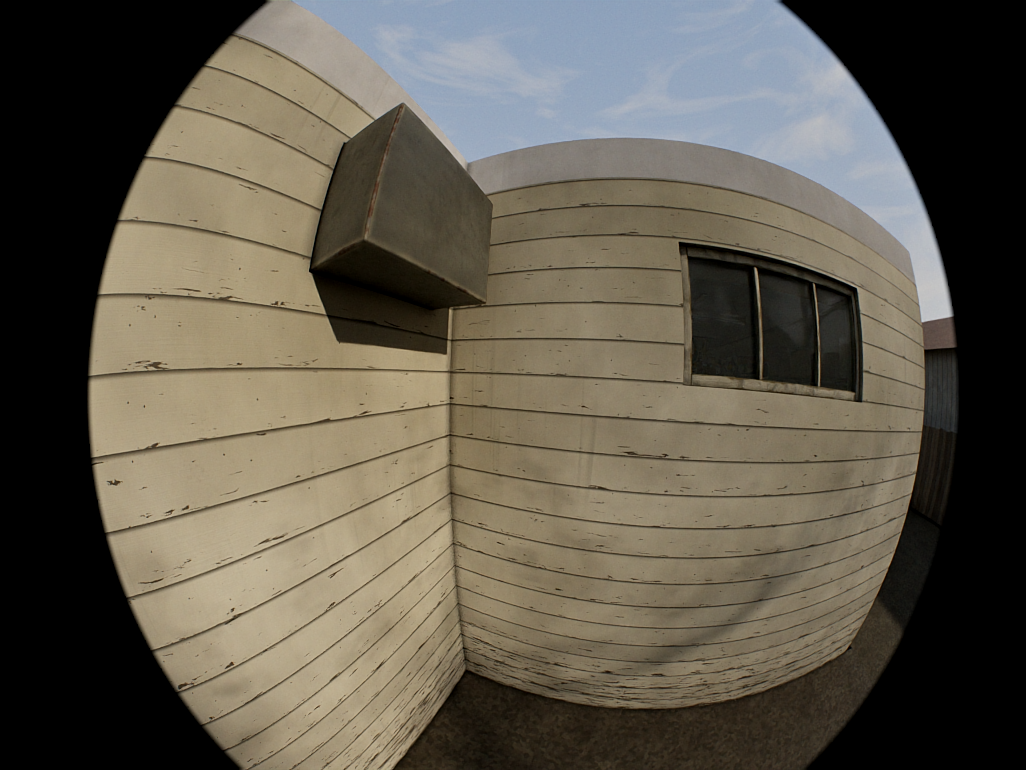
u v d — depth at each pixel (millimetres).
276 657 318
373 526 815
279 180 361
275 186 357
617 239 995
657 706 961
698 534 932
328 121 420
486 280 1013
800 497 741
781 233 713
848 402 616
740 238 804
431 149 585
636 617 1027
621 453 1040
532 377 1148
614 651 1064
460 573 1340
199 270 224
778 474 795
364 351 778
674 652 951
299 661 389
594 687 1105
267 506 439
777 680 630
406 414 998
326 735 315
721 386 914
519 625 1239
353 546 717
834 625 484
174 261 146
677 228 904
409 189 547
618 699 1053
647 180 923
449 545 1304
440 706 1054
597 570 1088
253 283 381
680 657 936
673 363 955
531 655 1228
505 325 1177
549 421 1133
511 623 1255
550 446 1136
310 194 471
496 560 1256
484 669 1357
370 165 456
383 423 879
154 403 142
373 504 824
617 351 1027
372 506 819
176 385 205
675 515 969
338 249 489
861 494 544
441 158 636
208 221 207
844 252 539
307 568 529
